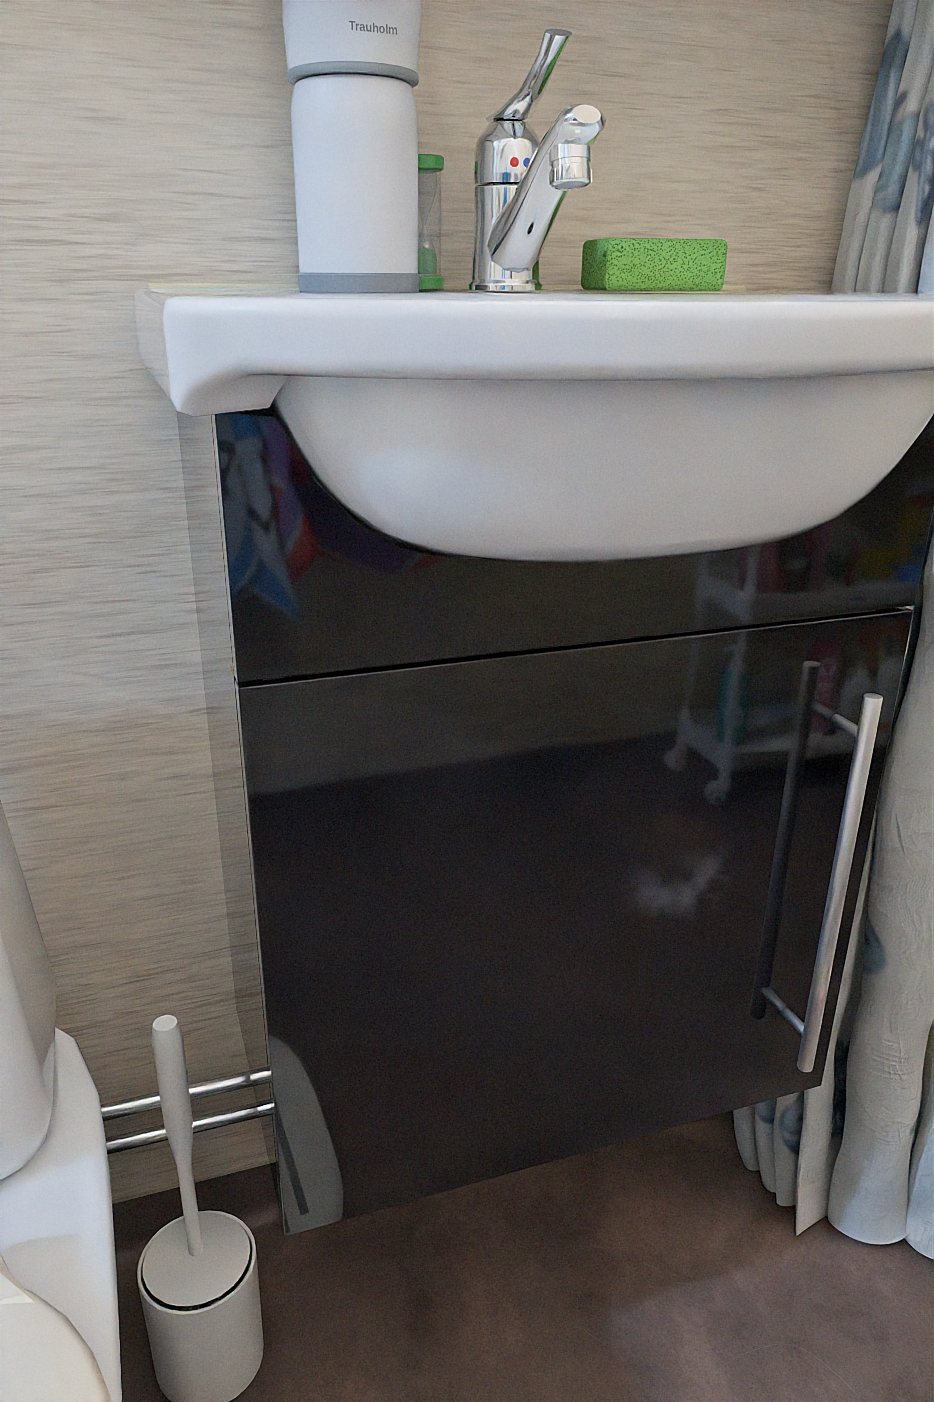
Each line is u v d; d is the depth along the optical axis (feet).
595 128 1.892
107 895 2.832
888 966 2.961
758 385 1.531
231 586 1.741
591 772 2.145
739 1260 3.337
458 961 2.222
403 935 2.146
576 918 2.287
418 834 2.061
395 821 2.031
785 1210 3.520
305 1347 3.047
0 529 2.384
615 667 2.064
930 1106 3.194
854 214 2.638
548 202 2.071
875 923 2.963
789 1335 3.101
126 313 2.299
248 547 1.725
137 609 2.559
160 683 2.652
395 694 1.923
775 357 1.415
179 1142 2.630
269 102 2.234
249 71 2.199
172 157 2.213
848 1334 3.107
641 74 2.468
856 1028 3.141
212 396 1.507
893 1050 3.039
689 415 1.526
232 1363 2.840
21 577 2.440
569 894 2.253
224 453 1.654
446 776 2.030
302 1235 3.402
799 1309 3.180
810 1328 3.123
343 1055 2.216
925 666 2.663
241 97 2.213
